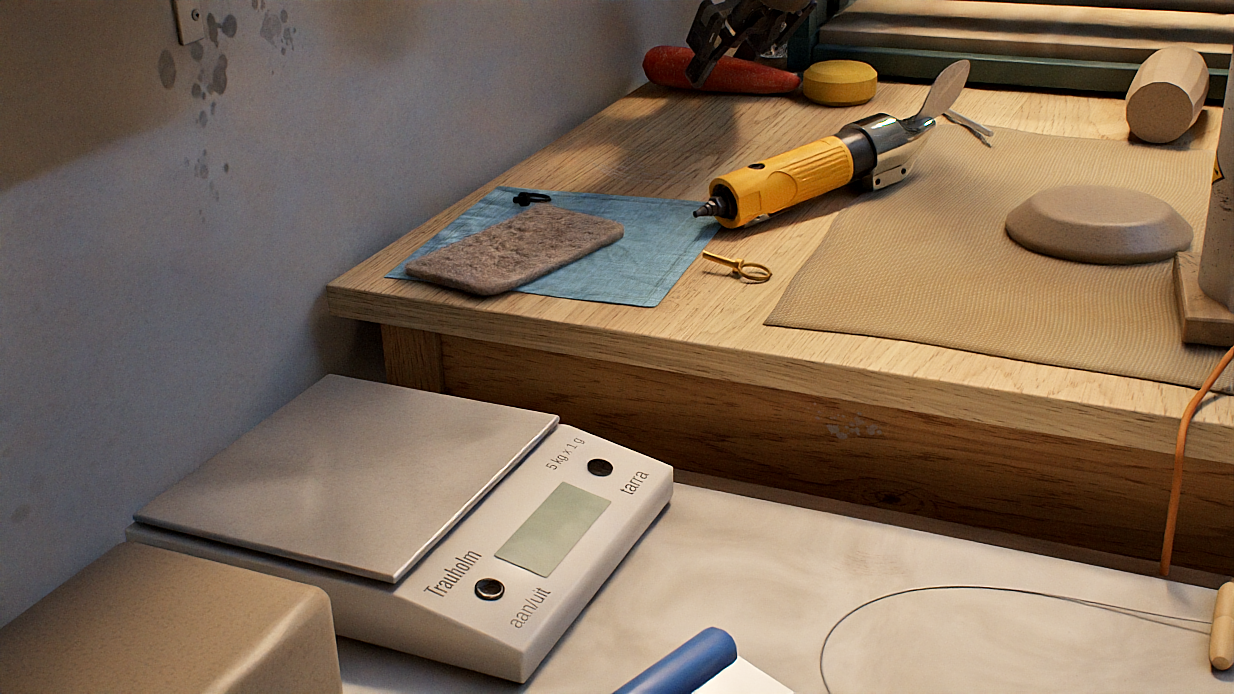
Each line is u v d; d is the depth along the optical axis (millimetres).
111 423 881
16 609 834
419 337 1049
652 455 1015
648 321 956
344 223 1073
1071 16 1497
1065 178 1180
